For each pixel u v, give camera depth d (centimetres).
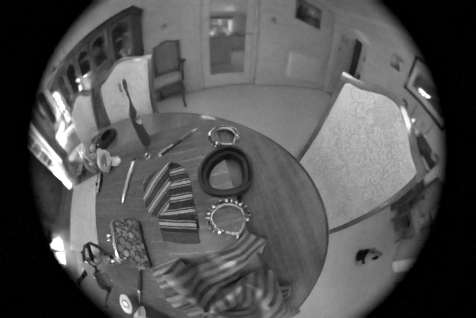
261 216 23.9
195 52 149.9
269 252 19.0
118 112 49.8
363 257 38.3
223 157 30.9
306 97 211.7
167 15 79.2
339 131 32.0
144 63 43.4
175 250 17.9
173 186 26.3
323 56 180.7
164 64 140.6
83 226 10.5
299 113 174.3
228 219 23.3
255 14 109.4
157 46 116.3
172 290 10.1
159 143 34.1
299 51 173.0
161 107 176.3
